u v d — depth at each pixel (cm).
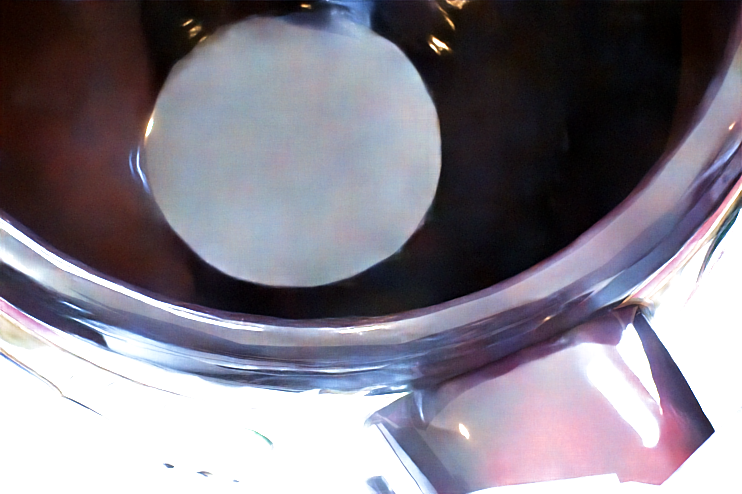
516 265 22.6
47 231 22.2
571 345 15.0
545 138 23.1
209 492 41.9
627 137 21.6
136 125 23.8
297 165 24.0
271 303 23.5
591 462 14.4
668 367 15.1
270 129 24.0
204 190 23.8
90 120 23.4
